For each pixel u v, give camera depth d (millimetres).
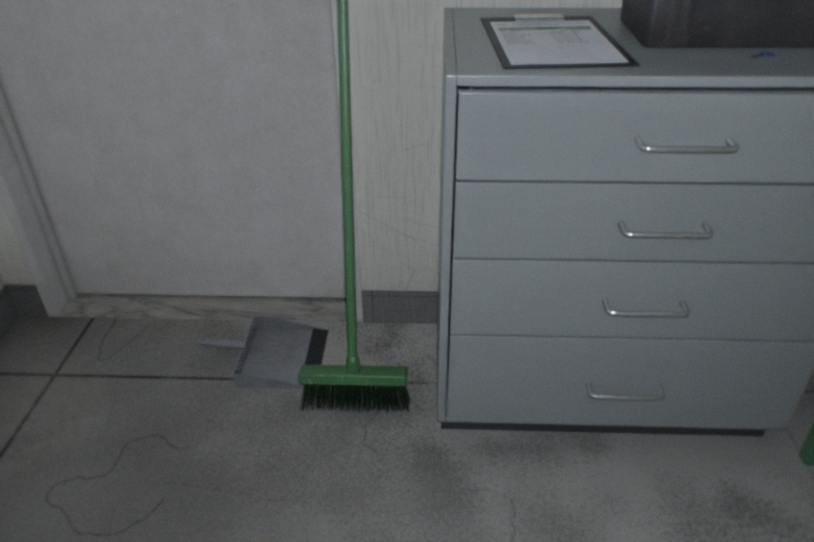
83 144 1818
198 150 1815
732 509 1457
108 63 1687
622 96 1084
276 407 1717
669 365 1410
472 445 1610
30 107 1763
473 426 1642
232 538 1411
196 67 1683
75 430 1660
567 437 1627
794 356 1383
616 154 1142
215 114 1753
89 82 1717
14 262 1921
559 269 1282
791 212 1192
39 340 1943
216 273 2049
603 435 1631
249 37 1635
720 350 1381
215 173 1852
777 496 1483
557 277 1293
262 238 1969
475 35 1284
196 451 1603
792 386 1430
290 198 1888
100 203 1923
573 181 1184
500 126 1122
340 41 1400
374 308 1965
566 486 1510
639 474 1535
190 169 1848
